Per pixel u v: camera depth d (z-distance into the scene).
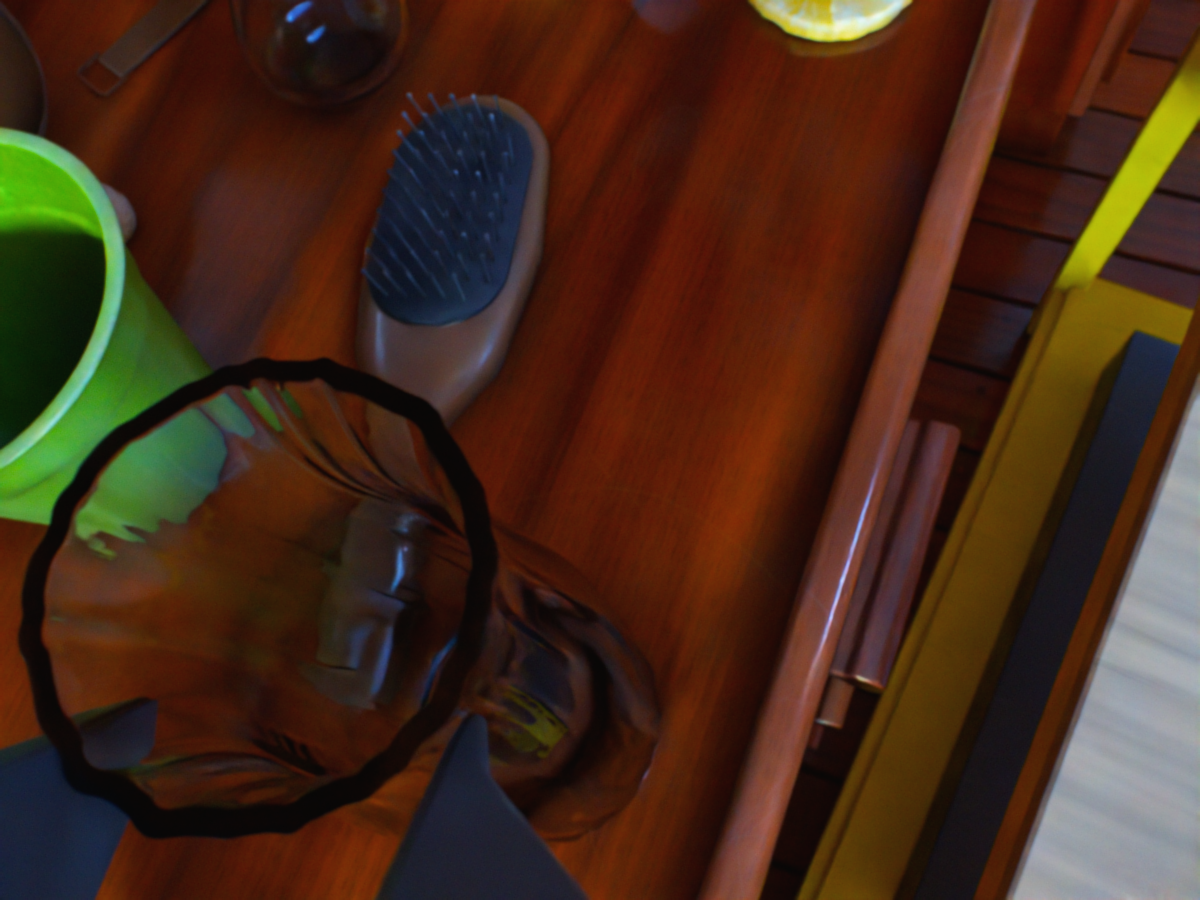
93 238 0.315
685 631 0.331
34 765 0.128
